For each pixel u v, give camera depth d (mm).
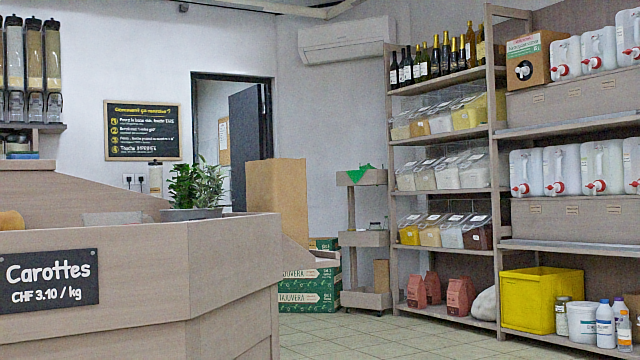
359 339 3916
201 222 1013
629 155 3108
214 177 1425
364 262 5238
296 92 5510
